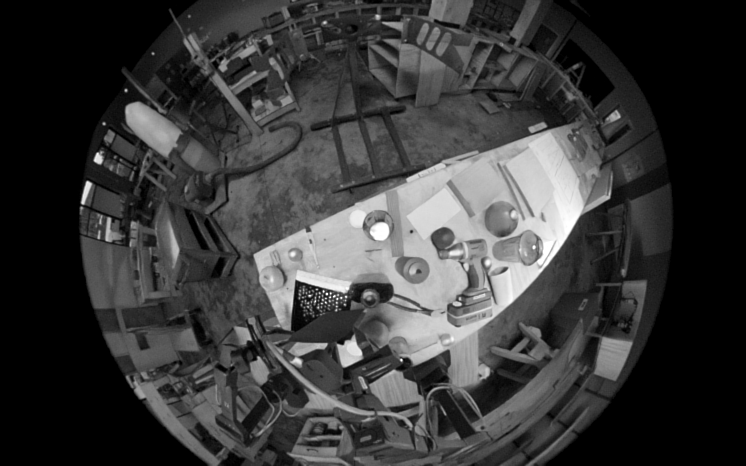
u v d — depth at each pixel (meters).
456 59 0.570
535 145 0.591
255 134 1.704
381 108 1.587
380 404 0.127
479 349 1.205
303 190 1.532
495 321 1.266
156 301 0.795
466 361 0.499
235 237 1.433
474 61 1.366
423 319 0.445
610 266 1.244
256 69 0.381
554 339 1.118
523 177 0.506
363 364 0.175
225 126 1.751
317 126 1.562
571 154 0.561
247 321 0.263
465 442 0.085
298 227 1.460
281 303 0.450
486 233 0.498
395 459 0.060
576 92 1.183
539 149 0.587
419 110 1.748
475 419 0.913
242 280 1.343
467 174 0.499
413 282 0.319
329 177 1.557
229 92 0.936
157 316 0.886
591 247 1.380
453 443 0.085
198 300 1.248
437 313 0.438
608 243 1.056
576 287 1.262
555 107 2.083
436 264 0.479
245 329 0.519
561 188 0.542
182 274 0.694
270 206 1.501
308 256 0.483
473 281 0.425
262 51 0.946
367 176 1.420
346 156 1.604
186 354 0.973
